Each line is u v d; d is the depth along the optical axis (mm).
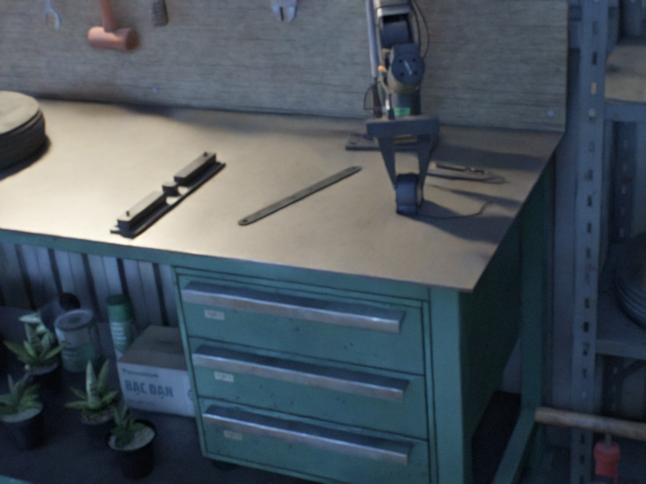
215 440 2016
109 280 3024
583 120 1696
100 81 2556
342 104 2304
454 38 2128
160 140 2290
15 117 2233
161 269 2944
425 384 1744
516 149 2057
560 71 2067
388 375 1765
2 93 2400
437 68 2172
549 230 2389
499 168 1979
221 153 2184
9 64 2653
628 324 1907
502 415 2396
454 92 2181
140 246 1816
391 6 1844
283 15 2225
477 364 2004
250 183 2023
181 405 2482
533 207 2185
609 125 2220
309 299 1755
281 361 1838
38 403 2459
